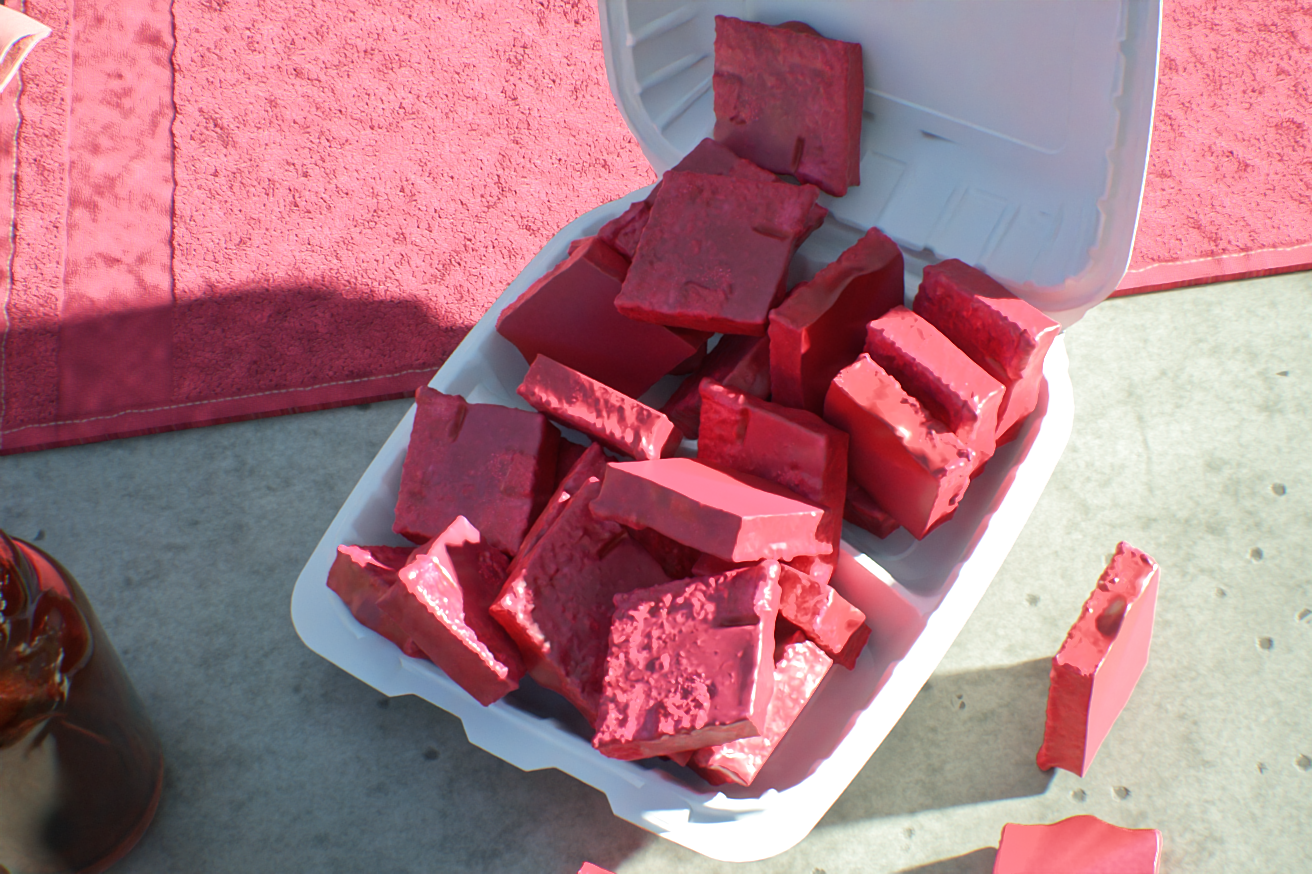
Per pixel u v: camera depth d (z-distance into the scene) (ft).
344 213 3.008
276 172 3.053
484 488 2.598
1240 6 3.075
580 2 3.164
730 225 2.618
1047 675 2.610
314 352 2.899
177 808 2.607
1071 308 2.591
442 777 2.604
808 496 2.506
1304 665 2.589
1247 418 2.761
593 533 2.470
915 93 2.683
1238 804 2.510
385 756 2.622
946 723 2.590
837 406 2.515
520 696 2.620
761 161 2.717
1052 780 2.544
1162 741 2.556
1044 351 2.513
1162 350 2.820
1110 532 2.697
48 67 3.186
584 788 2.584
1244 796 2.514
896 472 2.493
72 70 3.179
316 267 2.967
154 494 2.826
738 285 2.594
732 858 2.354
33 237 3.031
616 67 2.798
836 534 2.535
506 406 2.626
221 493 2.819
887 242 2.599
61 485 2.844
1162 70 3.027
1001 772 2.554
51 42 3.210
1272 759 2.534
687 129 2.817
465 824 2.572
